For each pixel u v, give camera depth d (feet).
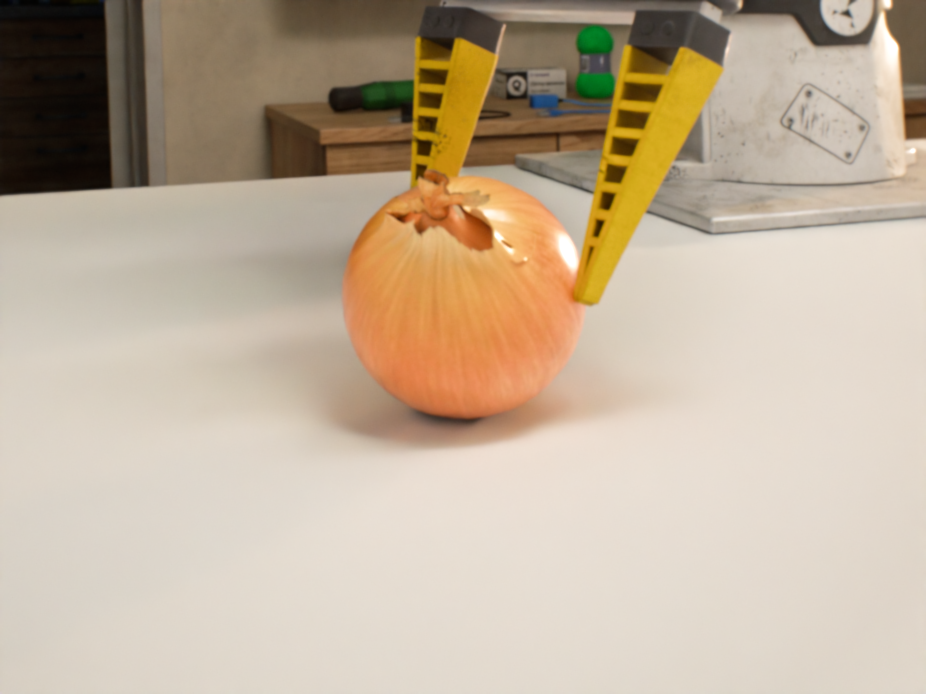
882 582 1.089
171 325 1.907
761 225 2.501
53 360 1.745
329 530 1.206
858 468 1.333
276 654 0.990
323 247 2.420
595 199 1.444
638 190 1.430
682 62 1.403
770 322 1.874
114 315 1.967
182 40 7.834
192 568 1.134
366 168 6.780
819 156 2.814
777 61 2.841
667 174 2.932
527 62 8.435
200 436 1.453
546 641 1.003
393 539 1.185
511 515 1.233
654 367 1.675
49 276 2.225
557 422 1.480
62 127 16.722
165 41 7.808
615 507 1.247
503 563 1.134
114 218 2.734
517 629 1.022
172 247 2.441
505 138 6.969
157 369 1.699
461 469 1.347
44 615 1.056
